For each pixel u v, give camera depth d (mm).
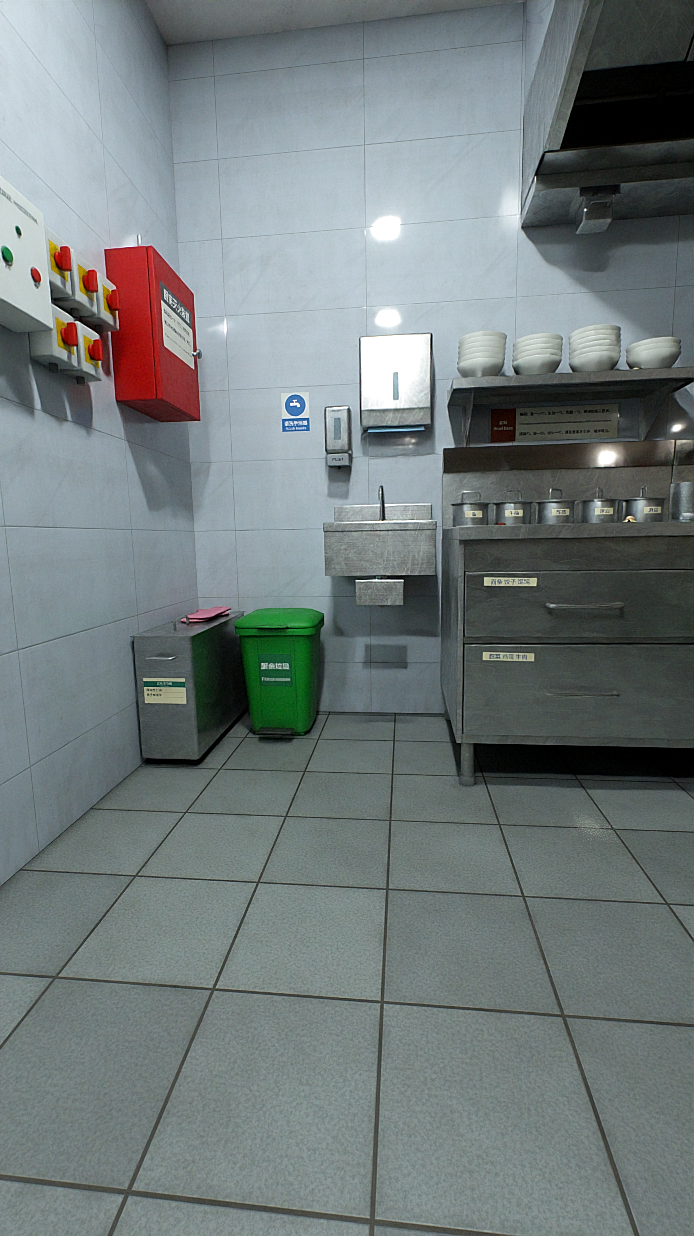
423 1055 825
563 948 1032
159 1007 918
